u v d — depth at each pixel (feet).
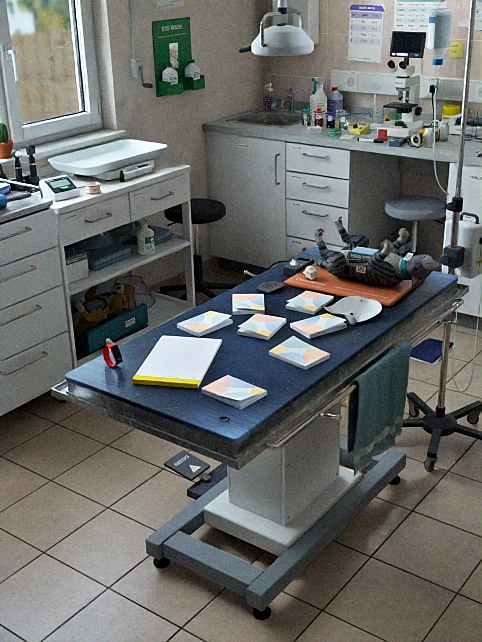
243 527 9.050
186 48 15.151
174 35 14.827
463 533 9.477
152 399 7.296
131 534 9.599
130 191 12.644
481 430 11.442
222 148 15.996
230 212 16.415
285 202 15.563
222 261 17.284
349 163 14.480
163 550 8.937
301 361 7.796
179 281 16.495
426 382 12.716
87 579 8.933
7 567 9.137
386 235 16.229
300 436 8.823
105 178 12.711
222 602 8.575
